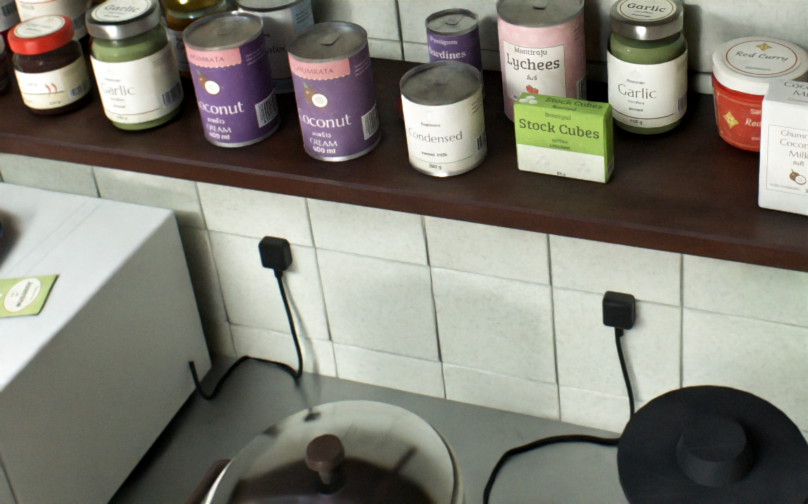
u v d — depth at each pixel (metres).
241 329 1.482
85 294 1.229
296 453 1.106
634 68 1.016
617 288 1.265
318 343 1.451
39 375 1.159
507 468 1.323
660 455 0.873
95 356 1.243
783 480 0.848
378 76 1.180
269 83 1.073
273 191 1.036
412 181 1.005
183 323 1.403
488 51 1.175
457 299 1.344
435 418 1.397
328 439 1.077
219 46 1.021
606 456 1.332
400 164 1.030
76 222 1.348
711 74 1.111
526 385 1.376
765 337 1.235
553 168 0.998
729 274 1.211
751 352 1.250
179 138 1.088
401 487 1.071
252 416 1.414
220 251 1.427
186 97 1.159
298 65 1.002
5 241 1.321
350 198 1.012
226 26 1.062
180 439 1.385
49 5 1.205
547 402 1.378
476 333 1.361
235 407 1.429
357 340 1.427
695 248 0.926
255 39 1.042
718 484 0.843
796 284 1.191
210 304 1.478
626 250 1.237
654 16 1.012
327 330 1.435
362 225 1.335
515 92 1.066
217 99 1.046
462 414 1.401
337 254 1.369
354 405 1.179
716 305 1.235
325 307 1.423
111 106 1.088
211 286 1.462
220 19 1.080
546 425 1.379
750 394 0.927
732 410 0.911
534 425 1.380
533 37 1.029
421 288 1.353
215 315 1.485
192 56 1.035
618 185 0.985
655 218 0.941
